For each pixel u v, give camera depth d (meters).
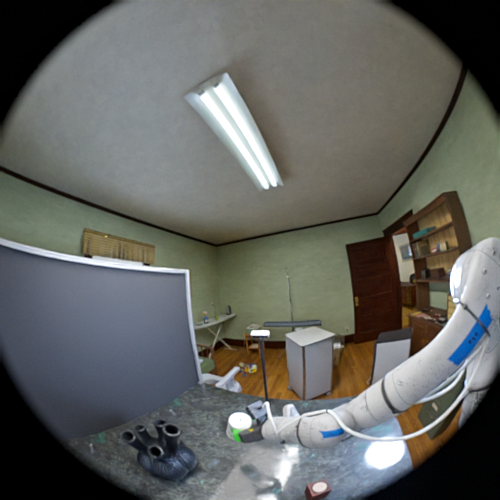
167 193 1.571
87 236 1.163
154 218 2.106
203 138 0.966
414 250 1.285
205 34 0.252
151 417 0.355
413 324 1.056
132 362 0.475
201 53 0.359
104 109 0.439
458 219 0.526
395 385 0.081
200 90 0.536
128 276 0.616
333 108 0.727
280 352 2.708
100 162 0.827
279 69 0.496
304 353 1.257
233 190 1.732
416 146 0.823
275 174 1.410
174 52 0.309
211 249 3.788
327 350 1.306
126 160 0.942
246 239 3.697
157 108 0.621
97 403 0.190
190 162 1.190
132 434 0.126
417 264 1.263
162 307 0.766
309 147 1.135
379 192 1.860
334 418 0.115
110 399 0.261
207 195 1.761
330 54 0.346
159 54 0.288
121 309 0.533
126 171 1.061
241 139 0.988
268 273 3.362
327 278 2.874
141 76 0.370
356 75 0.430
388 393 0.081
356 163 1.293
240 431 0.201
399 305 2.015
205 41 0.293
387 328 2.006
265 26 0.234
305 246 3.167
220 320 2.780
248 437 0.178
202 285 3.210
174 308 0.846
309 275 3.026
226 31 0.254
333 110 0.743
